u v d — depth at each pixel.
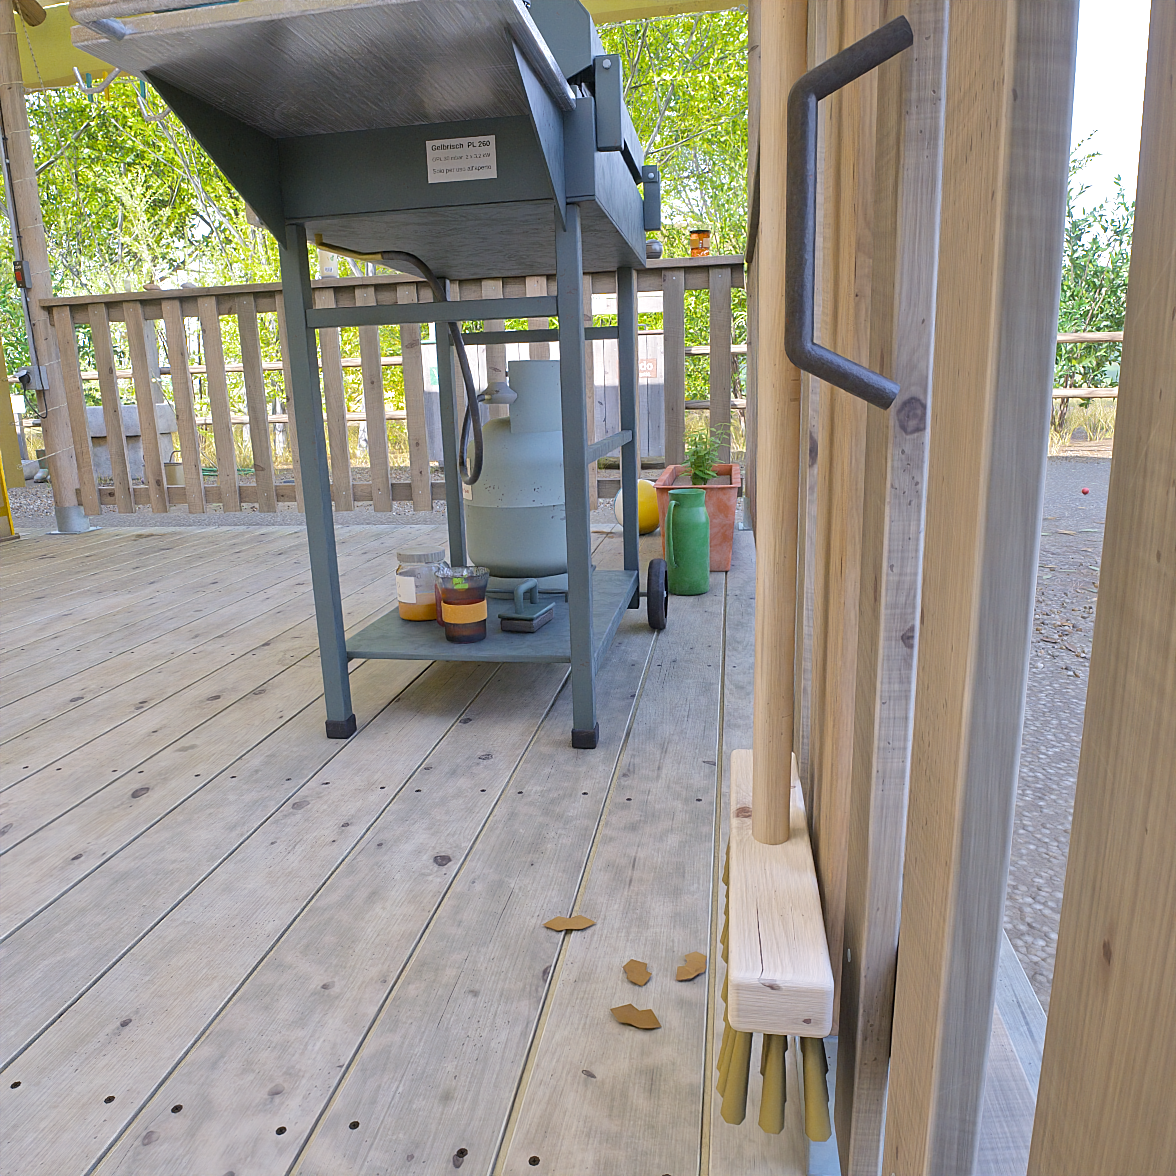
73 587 2.434
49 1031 0.702
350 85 0.917
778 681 0.517
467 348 5.251
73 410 3.353
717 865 0.934
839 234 0.462
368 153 1.089
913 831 0.310
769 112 0.449
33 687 1.575
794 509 0.496
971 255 0.238
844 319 0.442
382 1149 0.584
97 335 3.263
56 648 1.827
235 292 3.117
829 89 0.331
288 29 0.767
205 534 3.316
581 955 0.785
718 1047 0.668
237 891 0.902
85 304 3.271
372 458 3.198
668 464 3.025
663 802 1.070
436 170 1.080
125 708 1.455
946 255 0.266
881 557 0.382
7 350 7.338
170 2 0.700
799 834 0.554
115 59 0.814
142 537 3.284
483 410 5.324
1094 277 5.940
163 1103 0.627
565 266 1.087
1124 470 0.145
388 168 1.090
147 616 2.077
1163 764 0.130
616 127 1.051
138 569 2.666
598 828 1.021
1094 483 3.972
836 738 0.485
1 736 1.345
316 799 1.106
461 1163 0.572
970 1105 0.274
